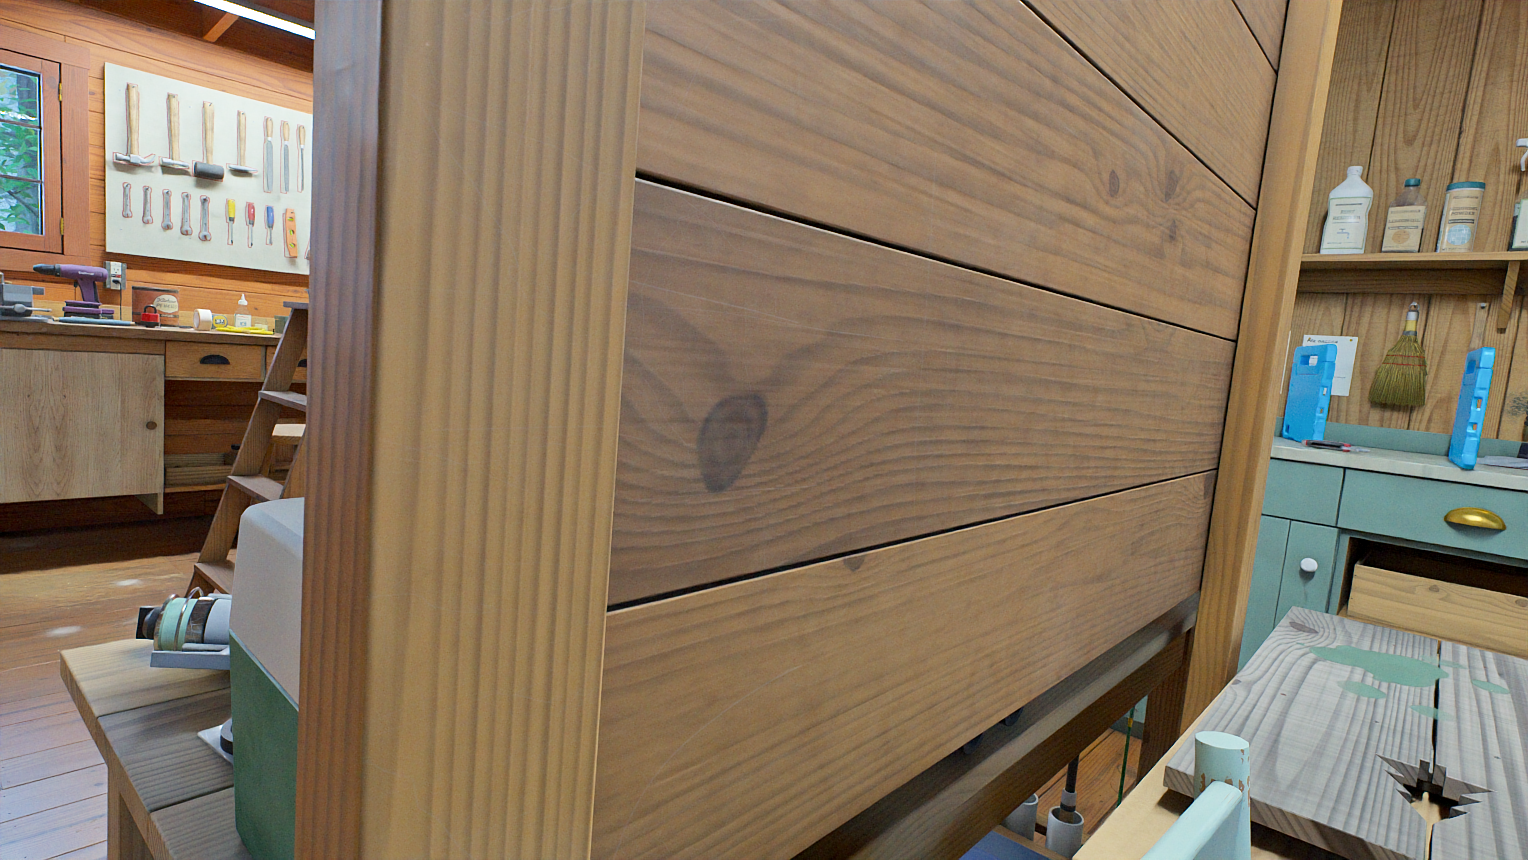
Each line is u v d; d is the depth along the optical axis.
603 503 0.210
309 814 0.191
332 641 0.180
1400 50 2.230
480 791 0.194
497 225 0.178
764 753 0.344
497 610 0.191
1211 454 0.873
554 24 0.182
